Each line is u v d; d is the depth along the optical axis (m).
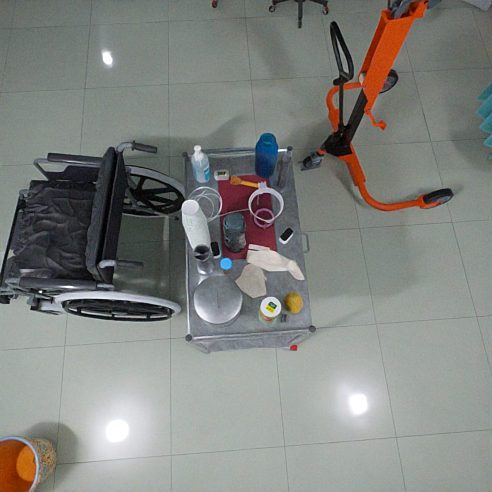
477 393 2.154
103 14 3.051
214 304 1.304
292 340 1.820
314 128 2.718
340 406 2.128
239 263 1.501
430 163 2.632
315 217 2.497
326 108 2.774
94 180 1.975
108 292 1.717
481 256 2.417
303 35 2.994
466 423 2.104
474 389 2.161
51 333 2.248
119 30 2.999
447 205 2.532
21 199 2.177
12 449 1.961
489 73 2.885
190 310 1.440
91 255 1.479
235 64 2.898
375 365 2.200
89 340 2.236
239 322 1.427
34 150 2.646
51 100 2.781
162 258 2.400
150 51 2.934
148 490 1.992
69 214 1.880
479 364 2.205
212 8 3.079
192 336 1.368
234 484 2.003
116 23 3.022
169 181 2.015
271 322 1.406
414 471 2.027
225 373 2.182
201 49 2.943
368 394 2.149
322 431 2.087
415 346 2.236
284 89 2.826
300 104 2.784
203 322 1.426
